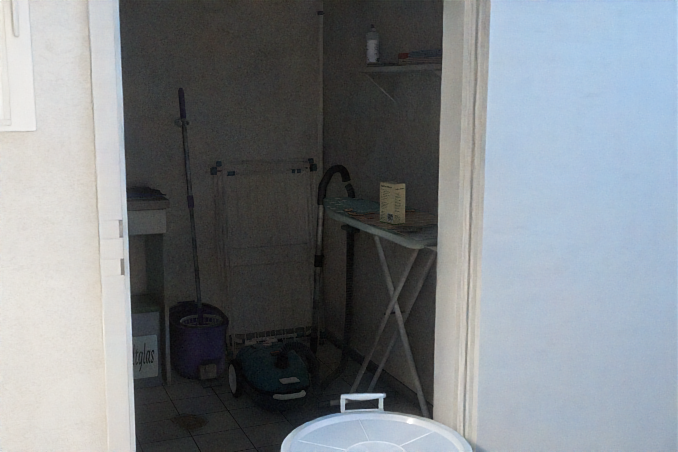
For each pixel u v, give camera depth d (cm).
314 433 212.5
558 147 204.6
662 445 227.9
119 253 174.9
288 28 430.2
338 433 213.0
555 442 218.5
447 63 209.2
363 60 391.9
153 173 415.1
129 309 180.2
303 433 211.1
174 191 420.6
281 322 434.8
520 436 215.3
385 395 369.4
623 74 206.1
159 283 386.2
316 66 439.4
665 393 225.4
